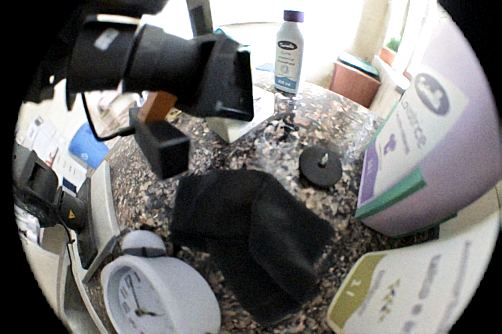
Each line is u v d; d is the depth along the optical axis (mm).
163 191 163
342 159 178
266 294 99
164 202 155
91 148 1095
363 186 140
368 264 86
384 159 109
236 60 109
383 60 452
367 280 71
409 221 76
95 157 1206
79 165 1110
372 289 58
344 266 111
